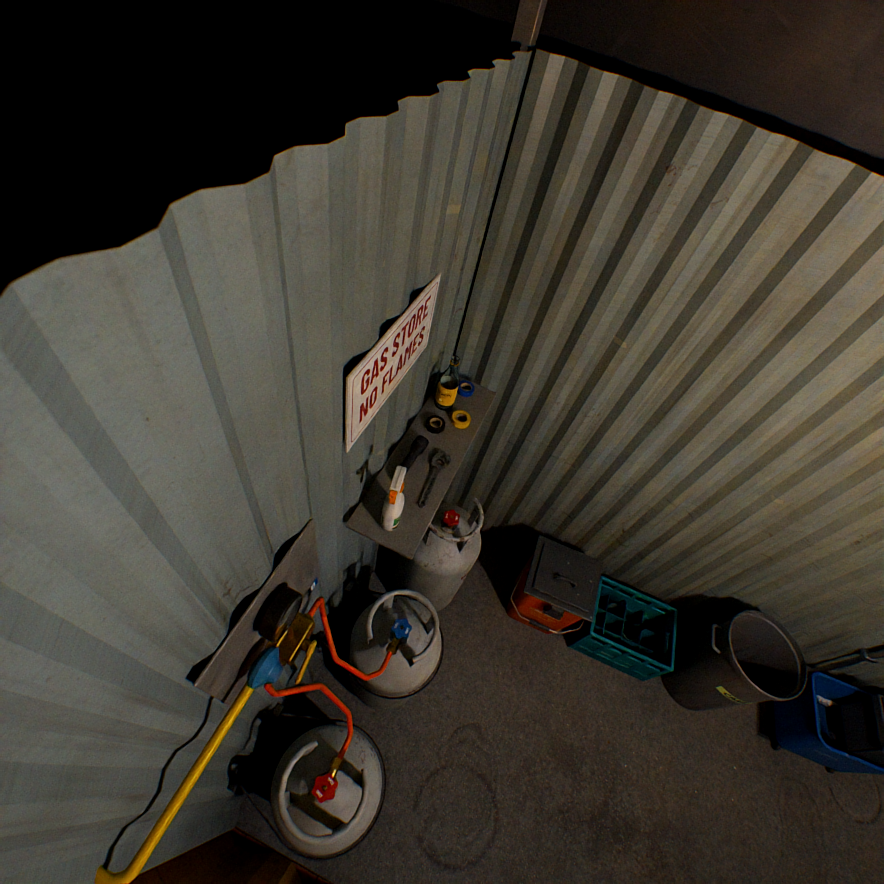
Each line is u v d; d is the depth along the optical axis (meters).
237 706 0.816
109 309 0.310
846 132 1.449
